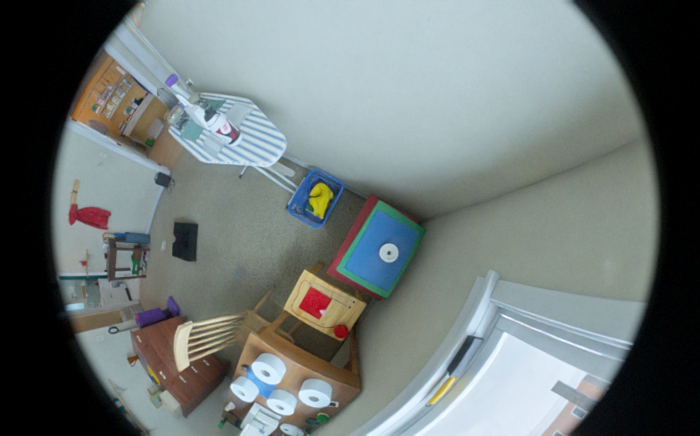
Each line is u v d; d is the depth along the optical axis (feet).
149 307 3.148
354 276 2.234
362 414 0.998
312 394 1.185
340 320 2.518
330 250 4.117
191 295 3.637
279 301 3.826
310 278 2.649
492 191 1.340
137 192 2.857
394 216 2.390
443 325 1.207
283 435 0.982
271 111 2.159
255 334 1.558
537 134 0.529
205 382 1.734
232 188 4.387
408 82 0.870
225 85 1.685
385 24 0.498
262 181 4.431
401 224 2.370
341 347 3.572
